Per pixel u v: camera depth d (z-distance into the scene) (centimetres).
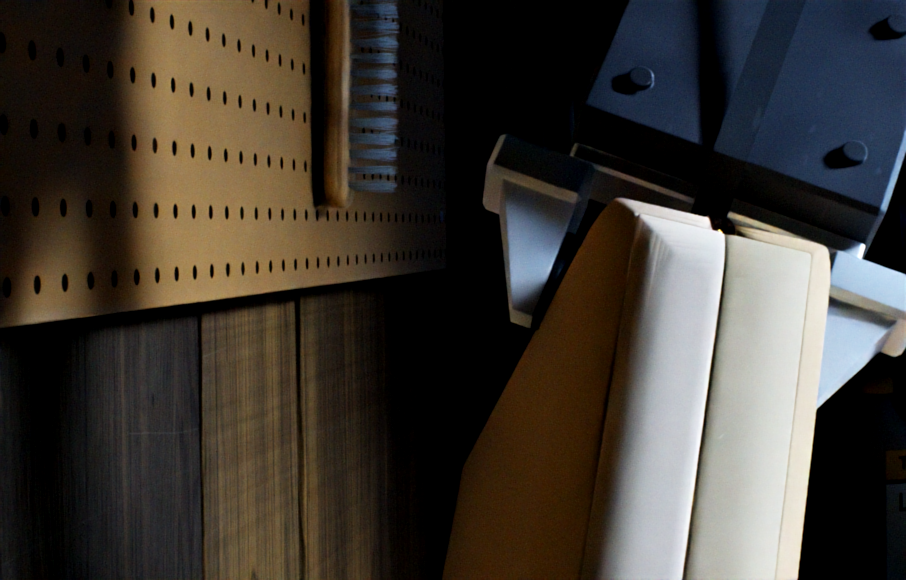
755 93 45.7
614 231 40.5
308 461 109.1
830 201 45.0
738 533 37.7
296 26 97.9
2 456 65.8
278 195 93.9
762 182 45.4
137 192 72.4
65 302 64.8
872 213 44.8
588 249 41.0
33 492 68.6
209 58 82.2
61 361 71.4
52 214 63.6
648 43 46.7
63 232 64.6
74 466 72.7
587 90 46.0
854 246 46.0
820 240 46.0
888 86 46.4
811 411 39.9
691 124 45.6
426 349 149.7
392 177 123.7
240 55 87.2
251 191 88.9
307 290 109.2
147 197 73.6
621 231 40.4
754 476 38.2
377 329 129.4
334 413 115.9
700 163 45.7
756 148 45.4
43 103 62.9
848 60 46.7
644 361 38.8
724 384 38.8
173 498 85.0
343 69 100.3
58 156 64.2
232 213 85.6
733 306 39.5
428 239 137.2
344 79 100.3
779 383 39.2
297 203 97.8
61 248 64.4
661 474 37.9
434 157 140.0
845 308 45.2
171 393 84.9
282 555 104.1
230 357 94.0
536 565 38.2
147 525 81.4
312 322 110.3
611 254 40.3
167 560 84.1
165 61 76.0
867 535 166.1
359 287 123.6
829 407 424.7
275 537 102.6
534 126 223.5
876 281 45.2
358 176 113.0
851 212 45.1
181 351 86.4
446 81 161.9
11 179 60.1
